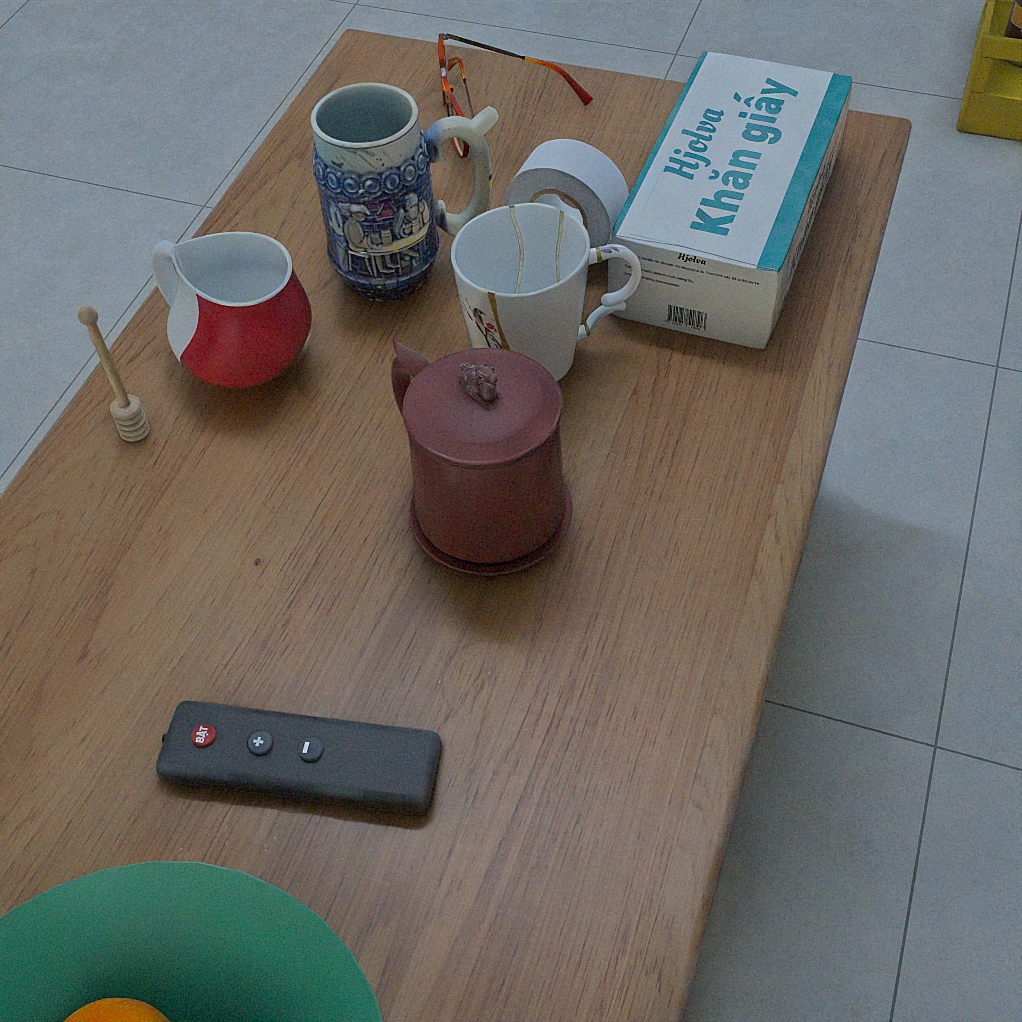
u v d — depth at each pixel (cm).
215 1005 62.1
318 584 78.7
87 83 188.2
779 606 76.5
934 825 113.1
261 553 80.3
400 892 66.6
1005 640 124.4
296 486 83.5
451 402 71.9
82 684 75.0
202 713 71.5
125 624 77.4
